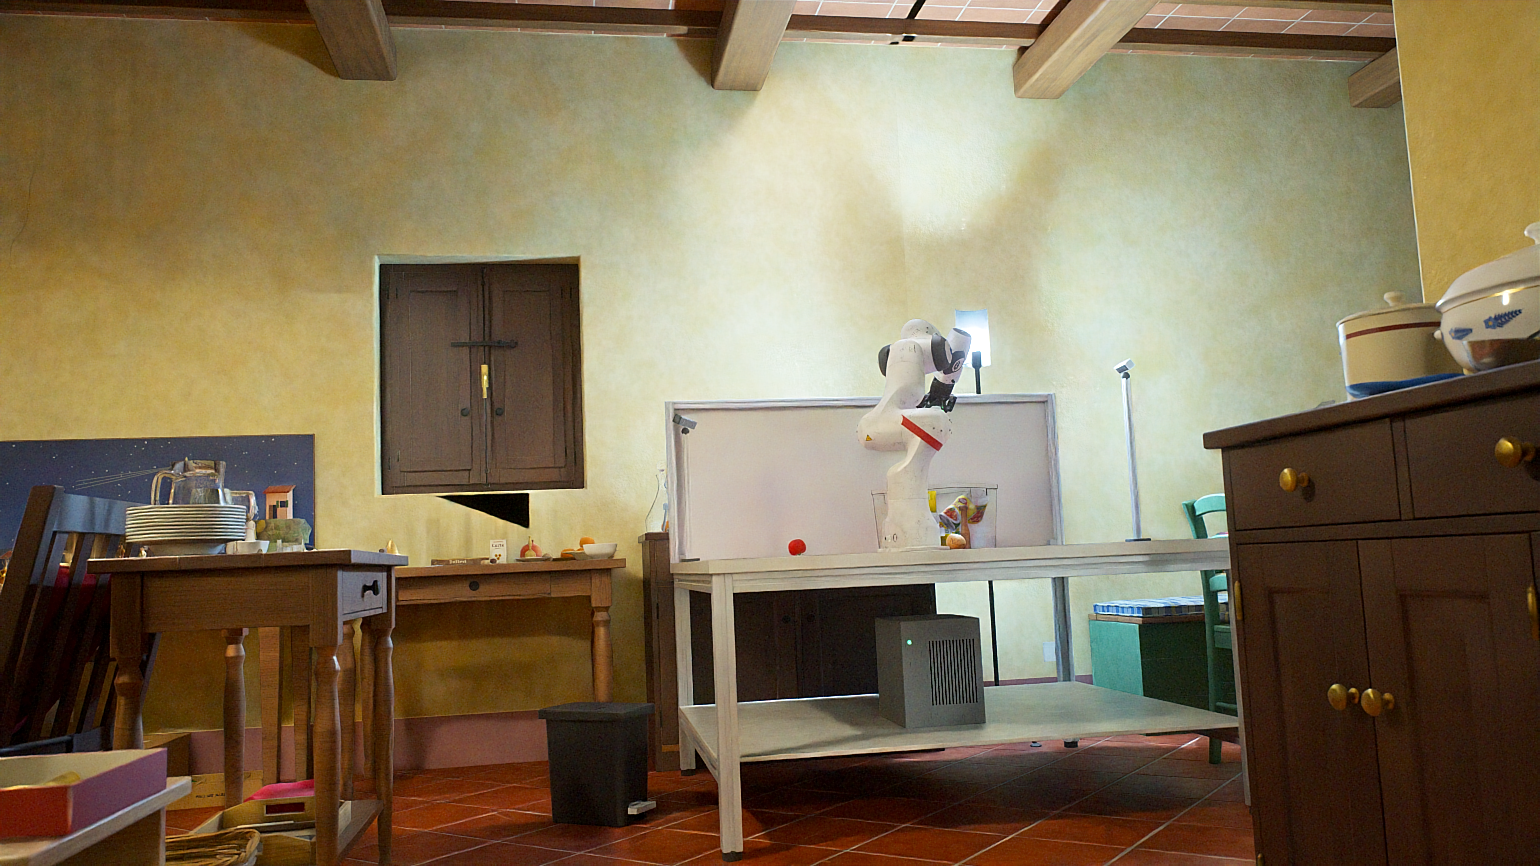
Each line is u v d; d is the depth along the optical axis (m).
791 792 3.708
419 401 4.714
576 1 4.620
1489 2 1.864
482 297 4.802
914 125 5.114
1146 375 5.171
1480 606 1.369
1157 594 5.064
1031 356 5.087
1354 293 5.395
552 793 3.411
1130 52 5.325
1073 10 4.600
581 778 3.367
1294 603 1.717
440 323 4.763
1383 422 1.512
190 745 4.343
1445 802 1.423
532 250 4.766
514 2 4.606
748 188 4.952
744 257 4.916
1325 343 5.341
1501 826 1.344
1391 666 1.509
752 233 4.933
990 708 3.682
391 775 2.826
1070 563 3.099
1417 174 2.029
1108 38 4.644
